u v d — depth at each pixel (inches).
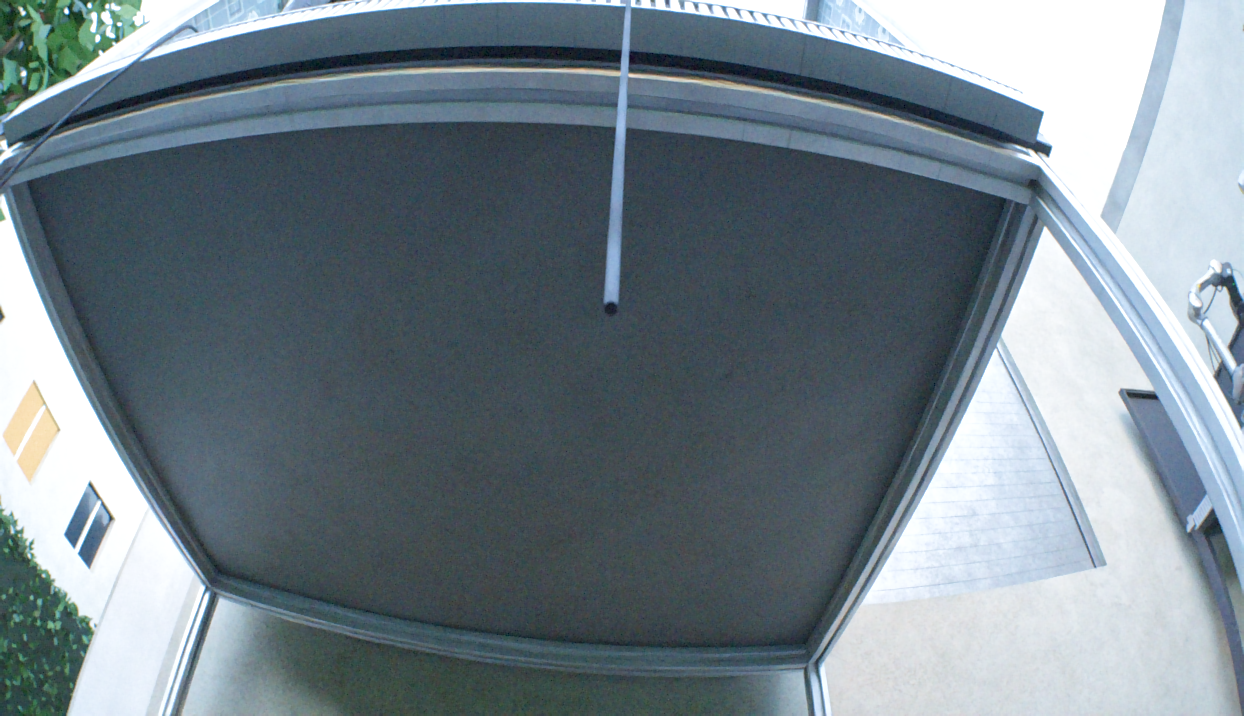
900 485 28.04
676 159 18.81
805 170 18.89
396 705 38.21
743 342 23.28
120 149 15.51
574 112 16.39
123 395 25.76
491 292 21.91
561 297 22.06
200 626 34.23
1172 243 78.33
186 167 17.89
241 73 16.07
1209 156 64.00
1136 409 63.83
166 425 27.14
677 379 24.45
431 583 34.93
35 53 116.46
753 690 41.92
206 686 35.00
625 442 26.71
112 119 14.78
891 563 51.47
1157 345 11.14
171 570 40.78
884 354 23.60
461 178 19.12
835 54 15.70
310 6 25.79
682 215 20.03
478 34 15.49
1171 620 42.70
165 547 42.11
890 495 28.65
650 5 15.74
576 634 38.26
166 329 22.77
